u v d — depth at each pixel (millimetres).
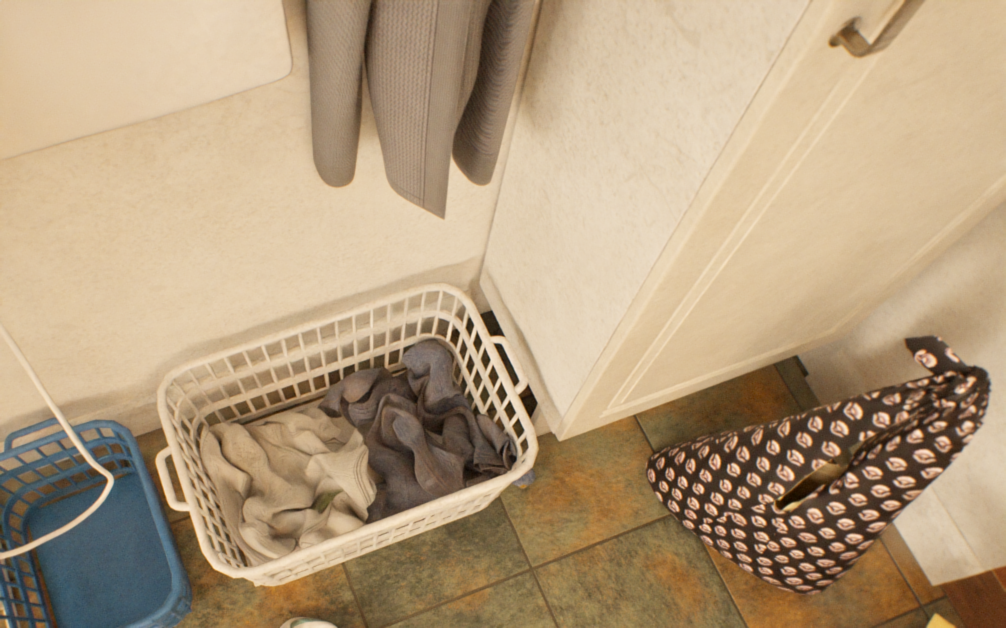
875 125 720
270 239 1128
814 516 1172
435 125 790
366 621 1395
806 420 1090
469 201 1227
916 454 987
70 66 683
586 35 836
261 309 1288
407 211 1190
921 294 1262
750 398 1558
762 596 1424
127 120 756
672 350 1115
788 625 1407
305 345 1445
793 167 740
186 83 740
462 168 960
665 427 1533
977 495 1292
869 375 1427
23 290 1032
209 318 1255
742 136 665
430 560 1434
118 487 1463
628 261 915
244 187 1010
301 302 1314
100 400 1362
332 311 1379
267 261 1174
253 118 910
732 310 1052
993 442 1229
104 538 1430
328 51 752
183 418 1360
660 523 1467
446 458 1394
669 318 1007
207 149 928
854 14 555
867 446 1062
